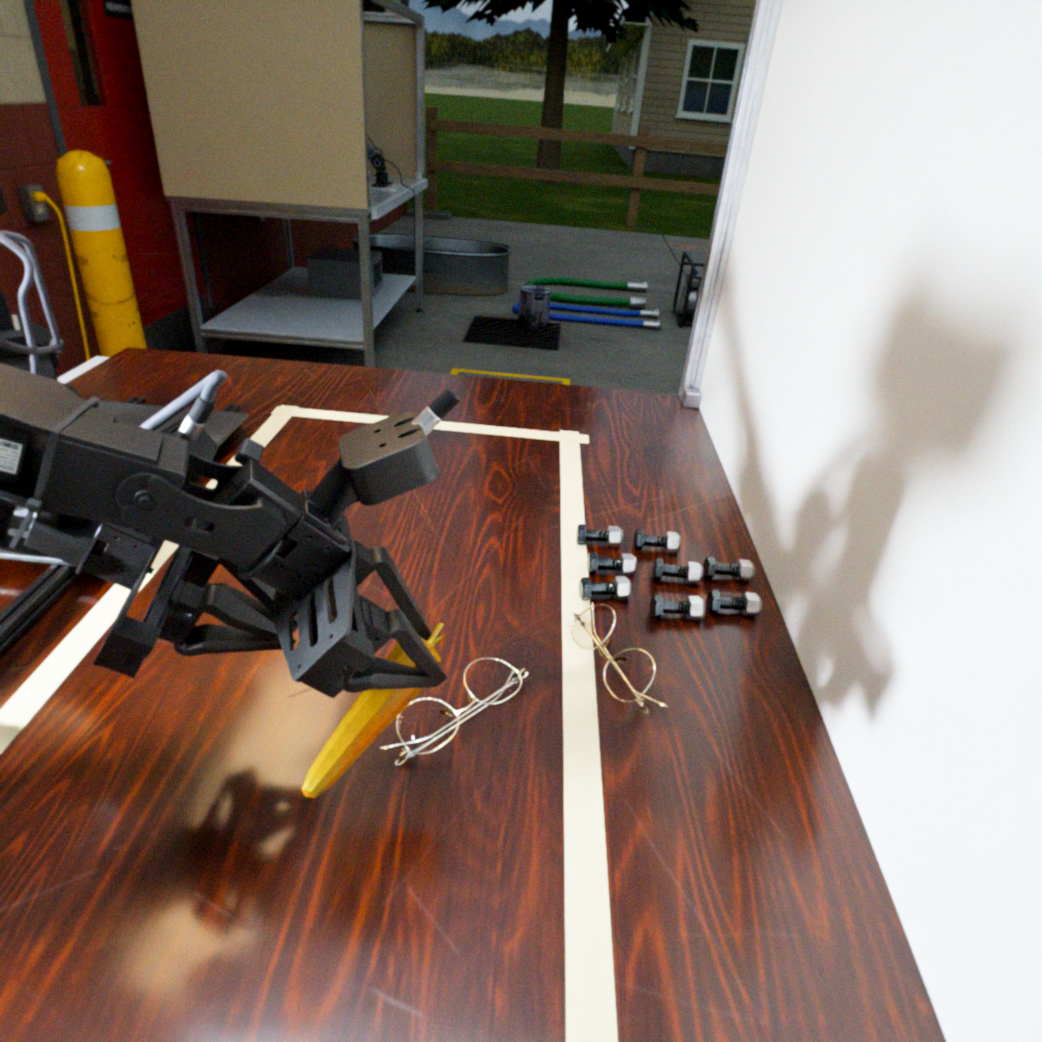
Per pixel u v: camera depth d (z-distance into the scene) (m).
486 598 0.711
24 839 0.455
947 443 0.452
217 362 1.229
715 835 0.496
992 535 0.398
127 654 0.398
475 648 0.647
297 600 0.393
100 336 2.561
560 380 3.757
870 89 0.612
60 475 0.310
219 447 0.953
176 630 0.444
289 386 1.155
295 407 1.084
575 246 7.156
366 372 1.234
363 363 3.778
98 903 0.424
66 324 2.713
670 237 8.084
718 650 0.667
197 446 0.404
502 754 0.546
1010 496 0.385
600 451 1.023
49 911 0.417
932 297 0.485
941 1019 0.395
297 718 0.562
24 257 0.625
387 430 0.378
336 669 0.350
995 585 0.391
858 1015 0.399
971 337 0.435
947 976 0.395
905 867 0.451
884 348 0.550
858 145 0.630
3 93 2.267
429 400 1.144
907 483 0.498
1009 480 0.387
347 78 2.791
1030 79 0.393
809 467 0.684
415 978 0.402
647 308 5.200
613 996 0.401
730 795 0.527
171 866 0.448
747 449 0.896
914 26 0.538
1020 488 0.378
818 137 0.734
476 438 1.032
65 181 2.266
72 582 0.682
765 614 0.720
